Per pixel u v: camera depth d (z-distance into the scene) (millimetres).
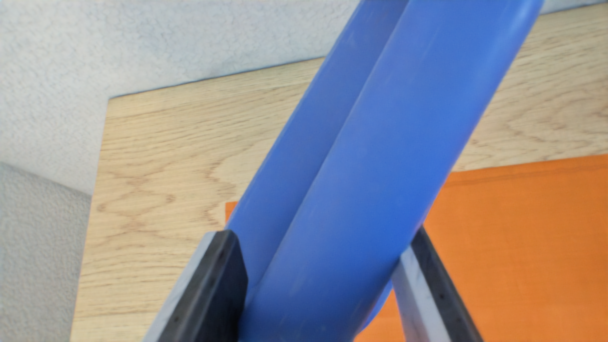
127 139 468
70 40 402
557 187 338
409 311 84
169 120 464
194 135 448
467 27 79
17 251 670
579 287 309
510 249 330
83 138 605
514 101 376
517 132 365
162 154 449
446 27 80
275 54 443
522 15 80
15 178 685
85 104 516
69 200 794
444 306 70
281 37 417
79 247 802
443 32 80
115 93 496
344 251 84
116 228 427
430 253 87
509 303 316
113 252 417
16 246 669
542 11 403
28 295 678
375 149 82
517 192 344
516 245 329
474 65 80
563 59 380
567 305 305
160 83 482
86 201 838
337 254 84
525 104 372
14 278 658
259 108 441
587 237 319
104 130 482
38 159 666
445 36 80
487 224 341
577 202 331
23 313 665
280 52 440
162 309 80
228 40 416
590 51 377
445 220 350
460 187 358
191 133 450
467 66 80
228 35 409
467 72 80
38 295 697
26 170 707
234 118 444
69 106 518
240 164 420
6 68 438
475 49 80
